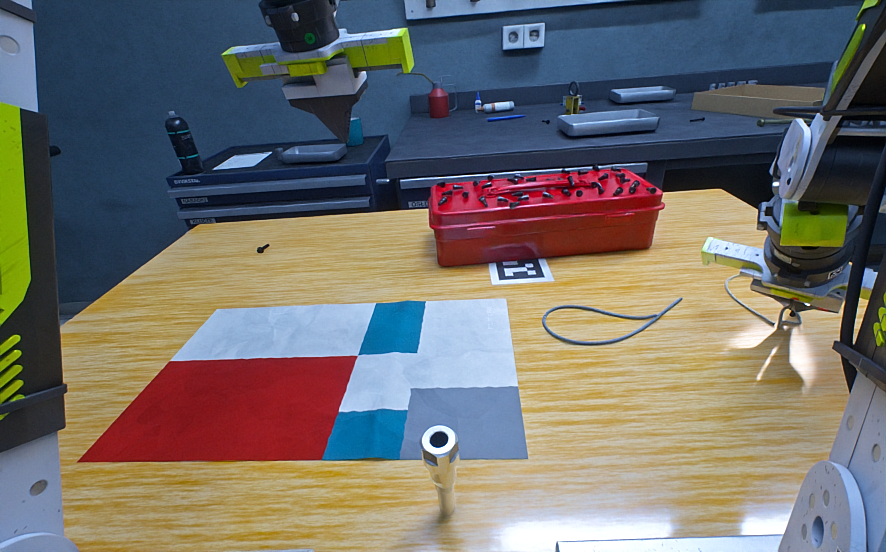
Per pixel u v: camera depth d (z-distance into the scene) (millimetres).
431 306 588
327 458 383
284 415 432
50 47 1622
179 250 830
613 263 655
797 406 395
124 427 435
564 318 541
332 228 870
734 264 478
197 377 494
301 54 373
